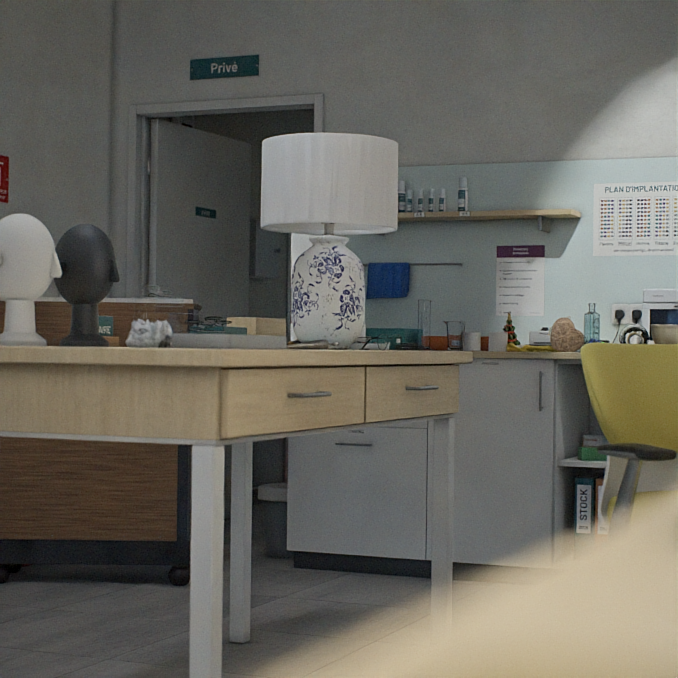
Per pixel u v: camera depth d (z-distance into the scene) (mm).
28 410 3044
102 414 2975
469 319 6264
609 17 6049
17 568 5762
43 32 6437
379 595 5361
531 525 5551
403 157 6396
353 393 3478
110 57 6952
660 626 292
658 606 315
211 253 7457
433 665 253
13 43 6233
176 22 6841
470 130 6279
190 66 6804
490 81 6246
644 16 5993
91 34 6796
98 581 5585
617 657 261
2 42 6160
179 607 5056
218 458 2884
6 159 6190
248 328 4239
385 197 3707
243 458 4455
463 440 5659
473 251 6259
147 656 4248
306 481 5914
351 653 4333
